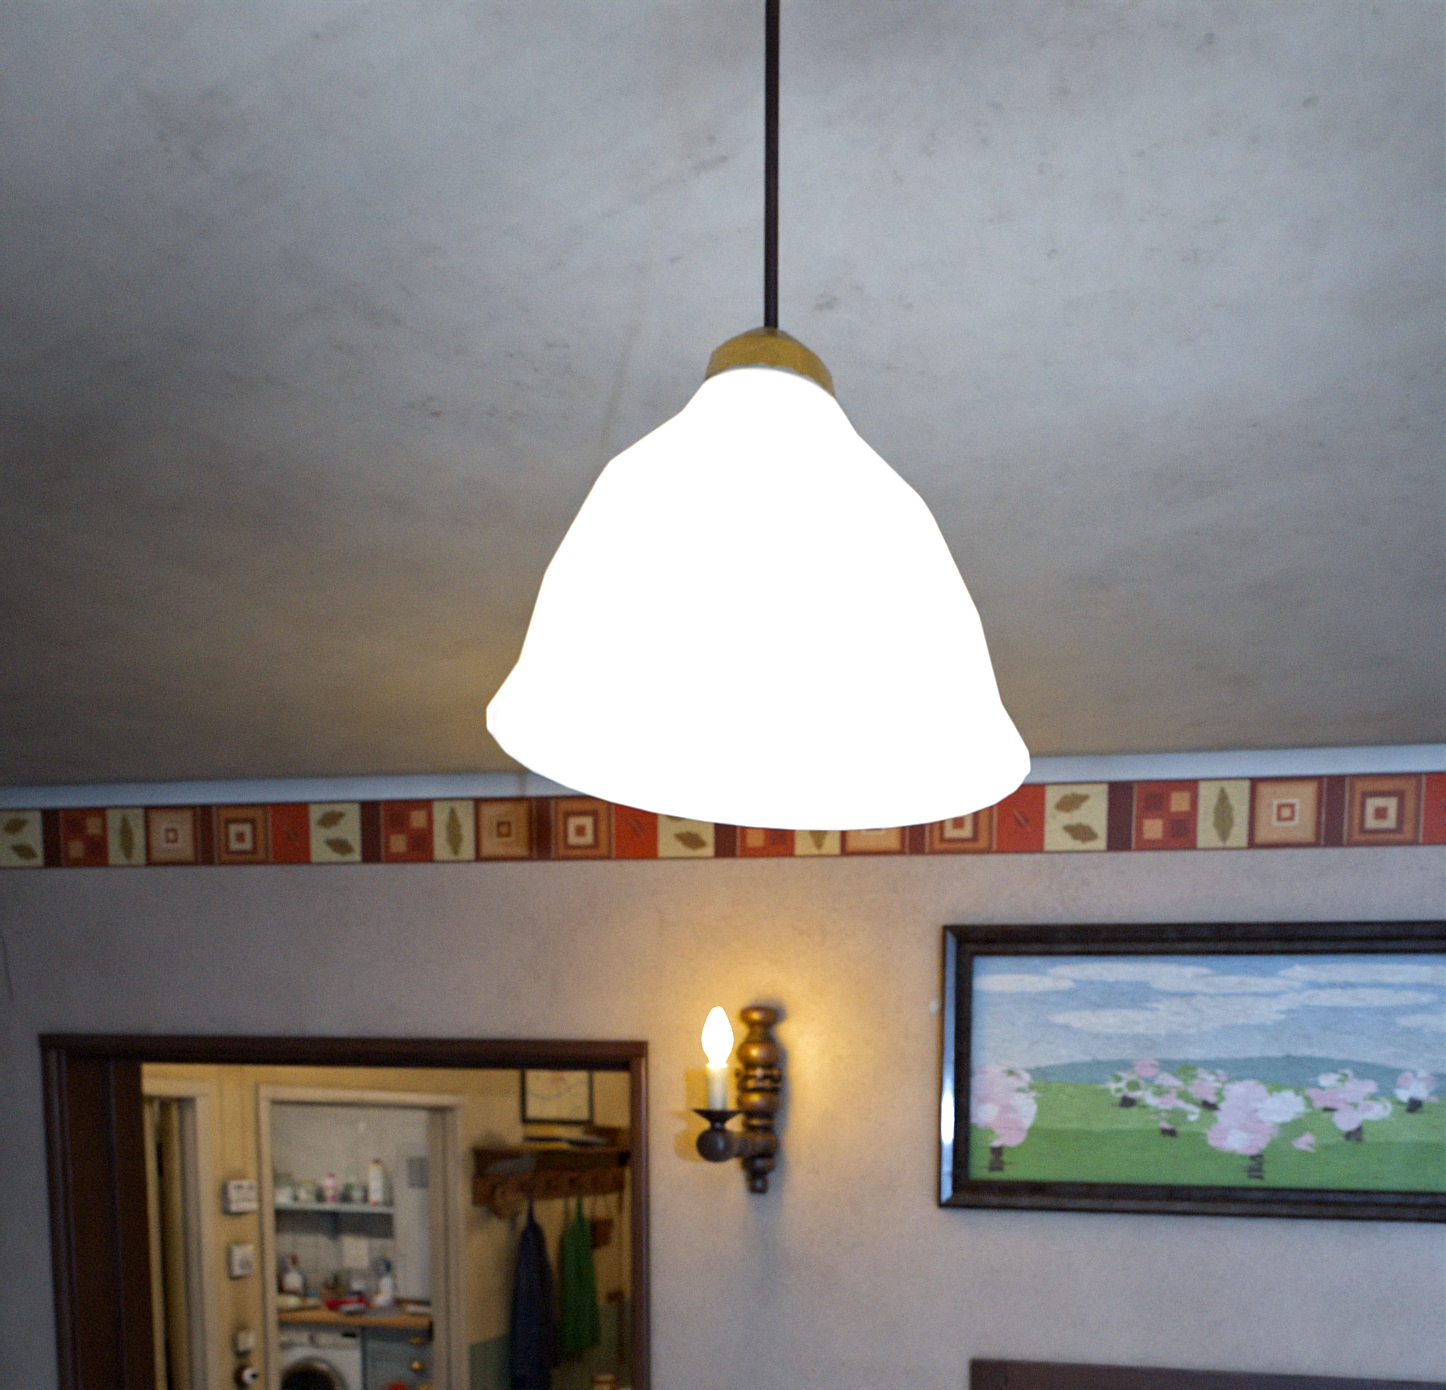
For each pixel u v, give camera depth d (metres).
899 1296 1.812
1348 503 1.009
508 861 1.860
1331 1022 1.668
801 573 0.413
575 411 0.903
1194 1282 1.735
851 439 0.456
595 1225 6.242
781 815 0.611
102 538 1.120
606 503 0.432
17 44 0.597
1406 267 0.735
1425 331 0.793
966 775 0.563
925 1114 1.782
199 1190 3.824
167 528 1.098
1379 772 1.635
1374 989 1.655
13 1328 2.089
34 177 0.685
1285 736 1.596
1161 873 1.695
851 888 1.772
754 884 1.796
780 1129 1.822
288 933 1.935
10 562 1.173
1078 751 1.676
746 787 0.600
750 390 0.457
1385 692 1.432
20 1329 2.086
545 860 1.849
